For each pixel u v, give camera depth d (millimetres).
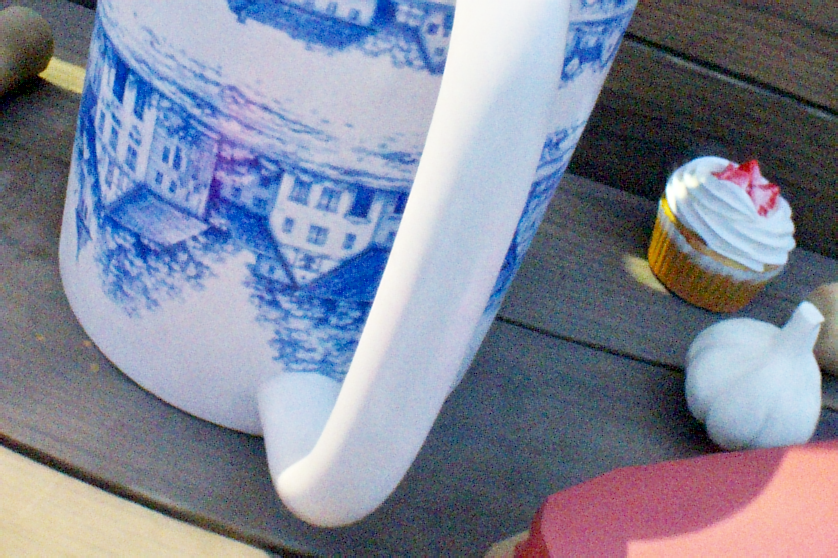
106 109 250
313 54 207
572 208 424
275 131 216
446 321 161
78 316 279
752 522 180
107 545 212
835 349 326
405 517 245
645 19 425
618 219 424
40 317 280
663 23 424
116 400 259
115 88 245
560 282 369
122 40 240
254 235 229
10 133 363
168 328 250
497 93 151
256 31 210
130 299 255
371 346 169
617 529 174
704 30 420
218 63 217
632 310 361
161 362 256
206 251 235
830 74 412
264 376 247
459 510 251
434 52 204
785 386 271
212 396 253
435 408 171
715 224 360
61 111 388
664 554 169
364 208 222
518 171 154
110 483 233
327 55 206
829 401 329
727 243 358
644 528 176
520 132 152
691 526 178
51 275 299
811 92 418
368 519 241
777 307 386
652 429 298
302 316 237
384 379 167
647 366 330
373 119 211
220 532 230
